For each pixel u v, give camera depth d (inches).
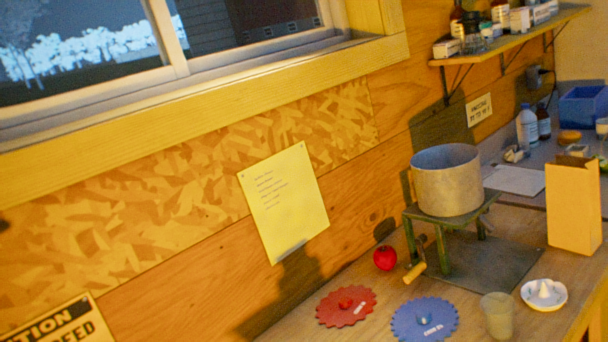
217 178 42.07
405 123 61.54
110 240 35.88
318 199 51.13
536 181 66.73
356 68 52.76
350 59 51.92
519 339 39.47
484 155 76.71
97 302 35.62
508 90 82.40
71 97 38.02
